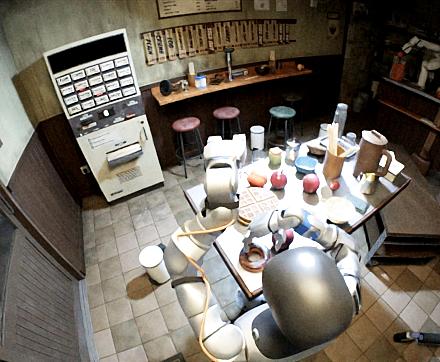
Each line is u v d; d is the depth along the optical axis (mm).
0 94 1060
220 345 338
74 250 1630
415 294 1240
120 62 1508
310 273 253
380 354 998
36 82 1519
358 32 2887
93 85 1508
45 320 913
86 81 1459
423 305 1157
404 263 1426
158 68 2022
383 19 2710
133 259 1741
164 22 1785
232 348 340
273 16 2204
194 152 2786
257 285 634
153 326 1315
